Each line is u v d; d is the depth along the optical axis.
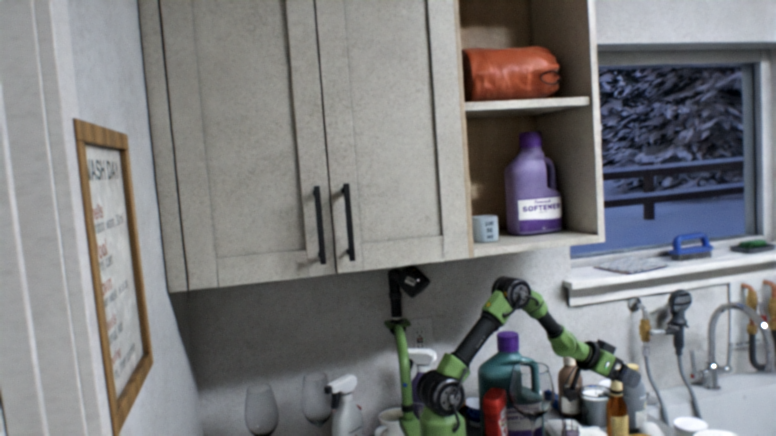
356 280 1.570
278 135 1.188
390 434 1.441
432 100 1.260
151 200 1.073
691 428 1.334
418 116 1.255
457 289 1.642
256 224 1.191
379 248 1.249
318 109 1.195
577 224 1.482
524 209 1.460
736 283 1.860
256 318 1.514
